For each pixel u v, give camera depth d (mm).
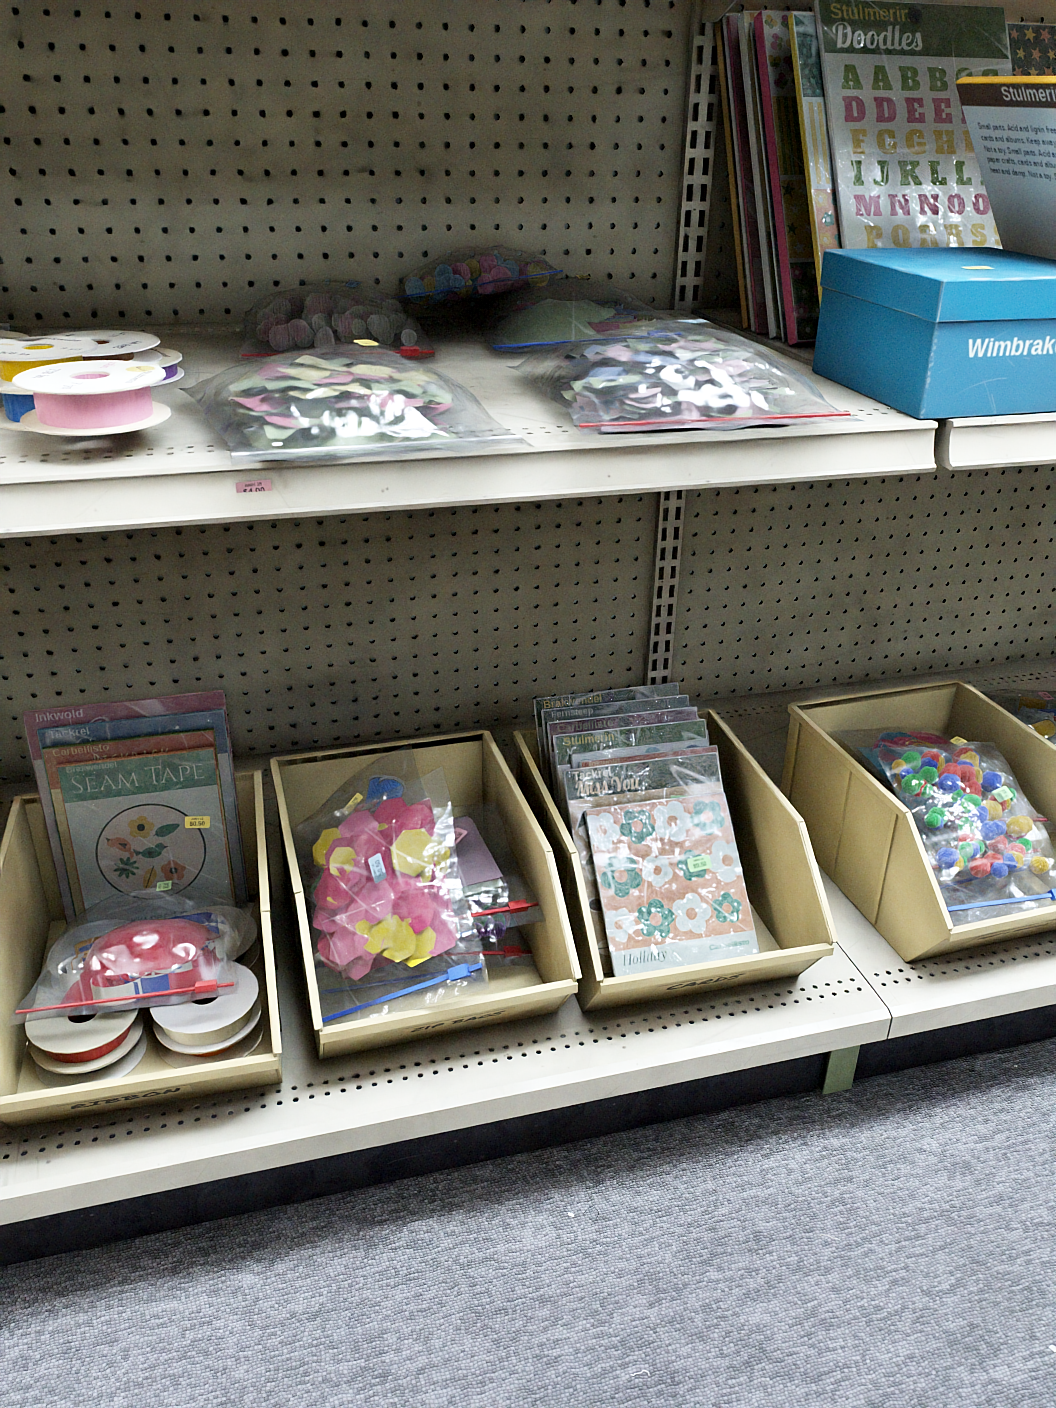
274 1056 860
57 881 1083
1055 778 1149
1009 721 1204
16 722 1291
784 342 1103
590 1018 1005
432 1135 1019
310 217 1134
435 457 753
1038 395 868
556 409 860
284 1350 905
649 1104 1080
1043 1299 956
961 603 1583
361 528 1297
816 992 1040
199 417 819
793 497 1432
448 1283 959
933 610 1576
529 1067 953
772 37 1061
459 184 1158
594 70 1143
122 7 1014
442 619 1377
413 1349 908
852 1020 1012
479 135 1142
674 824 1076
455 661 1408
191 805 1050
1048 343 849
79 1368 890
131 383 708
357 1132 904
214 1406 866
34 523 699
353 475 745
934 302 812
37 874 1064
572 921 1010
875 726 1269
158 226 1101
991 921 1019
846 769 1129
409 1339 915
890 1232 1010
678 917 1048
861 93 1023
